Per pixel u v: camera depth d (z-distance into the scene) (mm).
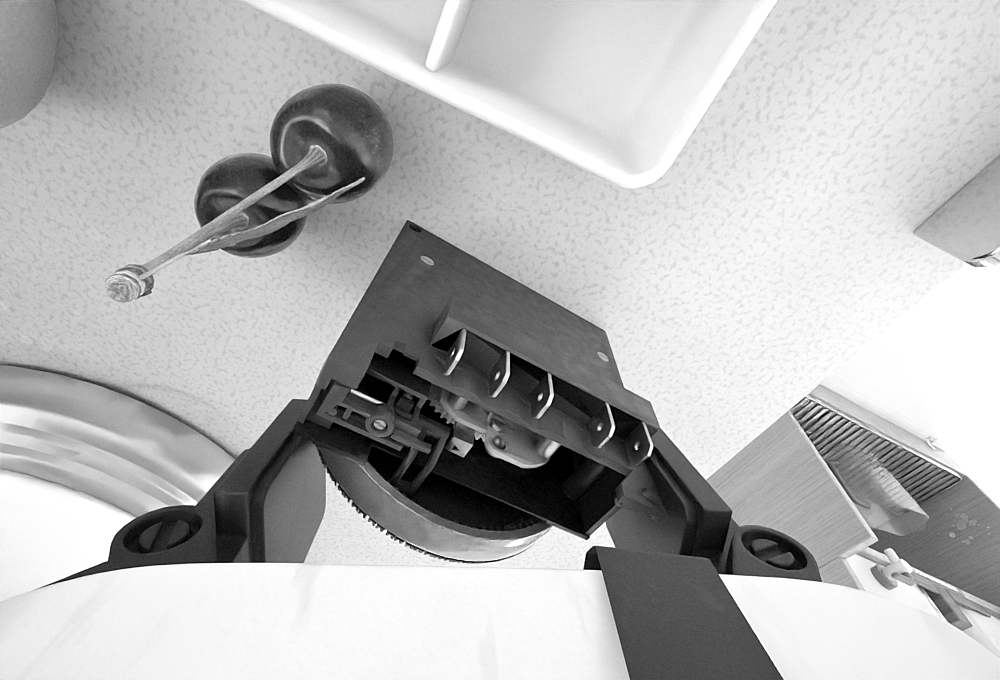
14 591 158
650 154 97
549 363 97
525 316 127
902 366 1226
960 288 1105
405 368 99
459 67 105
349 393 90
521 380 96
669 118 95
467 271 129
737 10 84
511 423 105
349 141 99
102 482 163
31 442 159
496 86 106
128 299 71
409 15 105
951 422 1316
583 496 116
